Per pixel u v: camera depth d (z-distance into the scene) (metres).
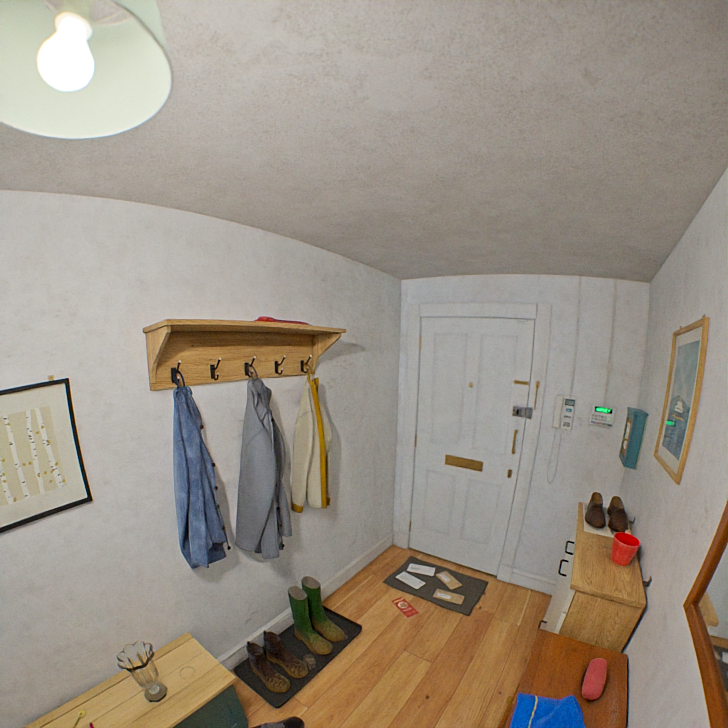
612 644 0.928
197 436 1.182
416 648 1.918
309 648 1.882
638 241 0.983
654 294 1.341
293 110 0.511
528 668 0.860
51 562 0.866
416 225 1.274
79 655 0.961
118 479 1.058
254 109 0.488
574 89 0.351
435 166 0.775
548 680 0.809
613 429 1.830
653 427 1.278
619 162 0.544
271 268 1.399
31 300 0.651
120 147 0.496
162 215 0.907
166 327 0.912
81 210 0.668
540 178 0.744
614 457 1.870
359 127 0.595
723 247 0.497
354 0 0.222
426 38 0.298
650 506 1.129
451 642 1.958
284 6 0.224
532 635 1.967
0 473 0.685
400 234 1.398
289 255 1.459
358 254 1.733
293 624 2.053
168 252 0.985
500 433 2.287
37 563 0.821
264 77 0.387
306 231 1.351
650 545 1.014
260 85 0.410
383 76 0.408
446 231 1.318
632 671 0.781
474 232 1.292
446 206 1.056
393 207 1.099
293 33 0.283
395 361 2.514
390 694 1.599
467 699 1.549
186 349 1.160
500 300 1.999
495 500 2.452
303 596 1.908
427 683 1.665
